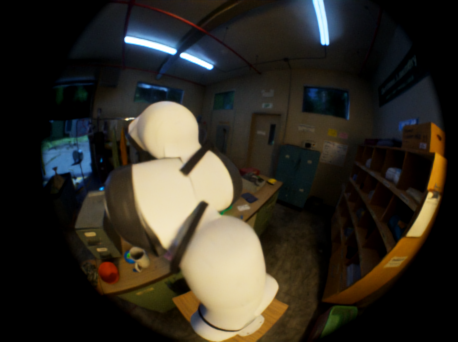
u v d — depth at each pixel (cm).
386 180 49.8
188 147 15.6
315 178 224.1
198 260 6.1
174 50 166.5
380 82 86.7
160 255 32.4
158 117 12.0
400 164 43.0
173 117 13.2
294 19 82.7
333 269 59.0
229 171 17.1
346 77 155.8
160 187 9.3
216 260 6.3
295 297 47.3
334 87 180.8
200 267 5.7
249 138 323.4
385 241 21.0
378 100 106.5
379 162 77.6
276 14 81.8
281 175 228.6
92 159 140.0
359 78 136.7
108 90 149.5
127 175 7.6
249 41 155.4
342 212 130.2
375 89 110.7
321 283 55.5
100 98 135.0
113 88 161.3
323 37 91.4
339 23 55.0
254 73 292.0
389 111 76.4
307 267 85.2
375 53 59.2
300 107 232.2
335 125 190.4
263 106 287.3
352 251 61.3
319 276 66.6
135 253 23.6
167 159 12.9
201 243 7.5
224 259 6.5
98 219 16.8
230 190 16.3
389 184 42.3
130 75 191.3
